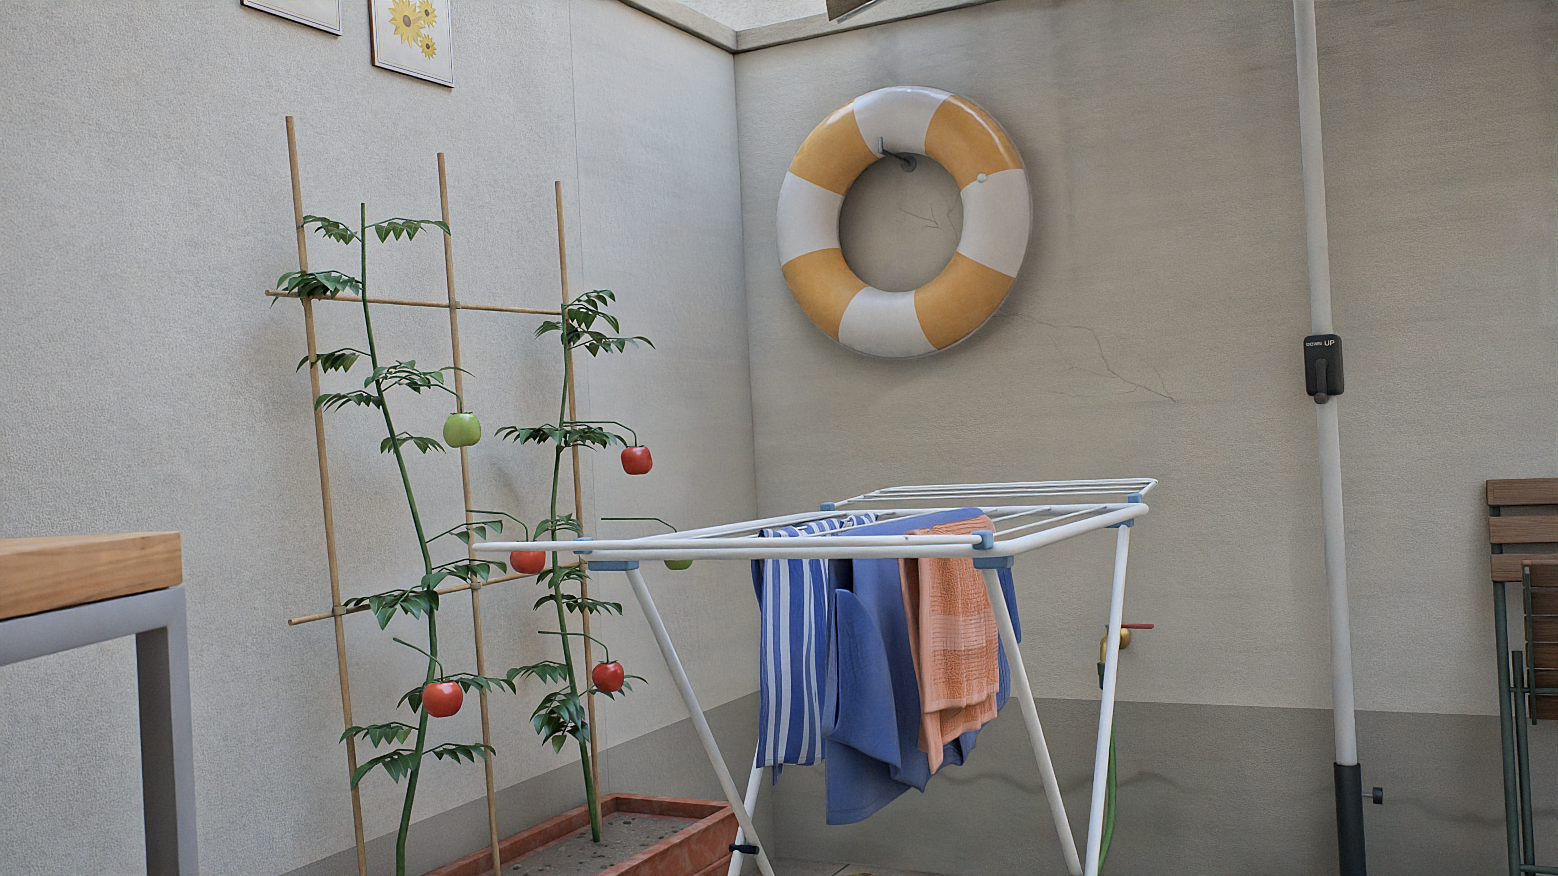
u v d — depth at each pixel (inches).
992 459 124.15
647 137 120.81
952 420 125.84
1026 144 122.27
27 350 68.56
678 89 125.93
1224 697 115.15
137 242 74.48
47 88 70.25
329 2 87.43
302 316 84.59
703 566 125.52
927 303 120.41
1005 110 123.11
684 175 126.10
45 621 29.74
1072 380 120.68
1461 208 106.46
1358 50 109.67
